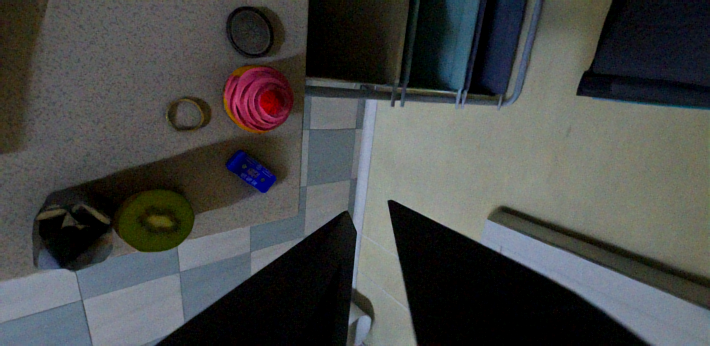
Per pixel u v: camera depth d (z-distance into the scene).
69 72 0.198
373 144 1.566
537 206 0.953
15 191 0.198
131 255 1.053
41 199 0.208
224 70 0.260
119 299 1.069
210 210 0.289
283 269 0.059
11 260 0.207
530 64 0.924
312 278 0.060
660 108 0.709
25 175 0.199
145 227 0.221
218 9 0.243
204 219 0.287
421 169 1.322
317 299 0.060
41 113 0.195
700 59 0.419
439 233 0.054
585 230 0.856
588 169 0.835
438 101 0.732
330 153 1.509
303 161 1.415
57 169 0.209
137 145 0.235
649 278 0.694
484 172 1.085
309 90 0.487
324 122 1.428
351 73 0.711
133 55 0.217
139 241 0.218
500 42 0.913
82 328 1.020
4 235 0.201
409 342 1.508
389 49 0.598
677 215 0.706
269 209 0.332
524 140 0.963
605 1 0.768
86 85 0.206
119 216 0.207
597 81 0.513
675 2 0.441
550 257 0.821
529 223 0.956
